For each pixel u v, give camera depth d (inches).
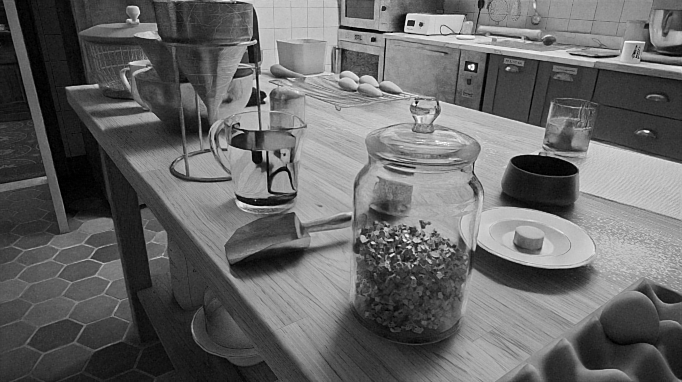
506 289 18.91
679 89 77.55
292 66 63.85
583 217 25.24
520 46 106.10
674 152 80.14
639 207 26.48
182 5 24.71
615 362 14.40
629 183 29.92
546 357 14.11
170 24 25.39
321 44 64.10
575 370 13.88
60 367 60.58
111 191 55.50
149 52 34.98
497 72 105.20
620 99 85.34
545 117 98.44
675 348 14.69
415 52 123.97
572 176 25.13
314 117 43.44
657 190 28.95
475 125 42.23
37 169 124.17
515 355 15.47
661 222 24.91
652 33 84.83
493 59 105.30
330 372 14.58
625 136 86.03
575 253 20.27
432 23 125.75
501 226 22.89
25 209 102.24
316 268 19.99
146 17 90.28
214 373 49.06
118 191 55.93
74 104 49.34
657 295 17.85
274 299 17.93
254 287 18.61
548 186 25.04
